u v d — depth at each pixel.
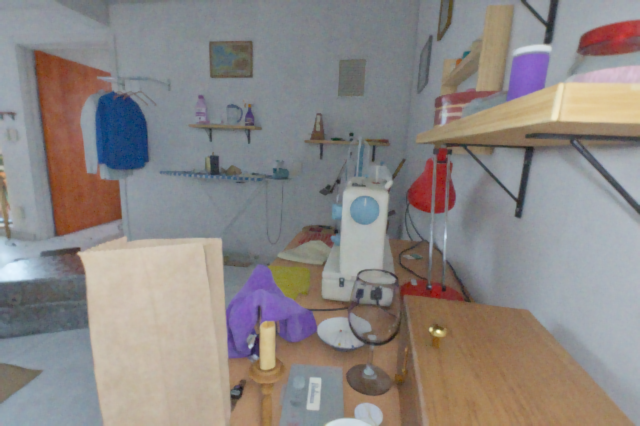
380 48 2.589
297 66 2.727
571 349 0.451
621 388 0.361
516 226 0.643
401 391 0.468
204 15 2.778
